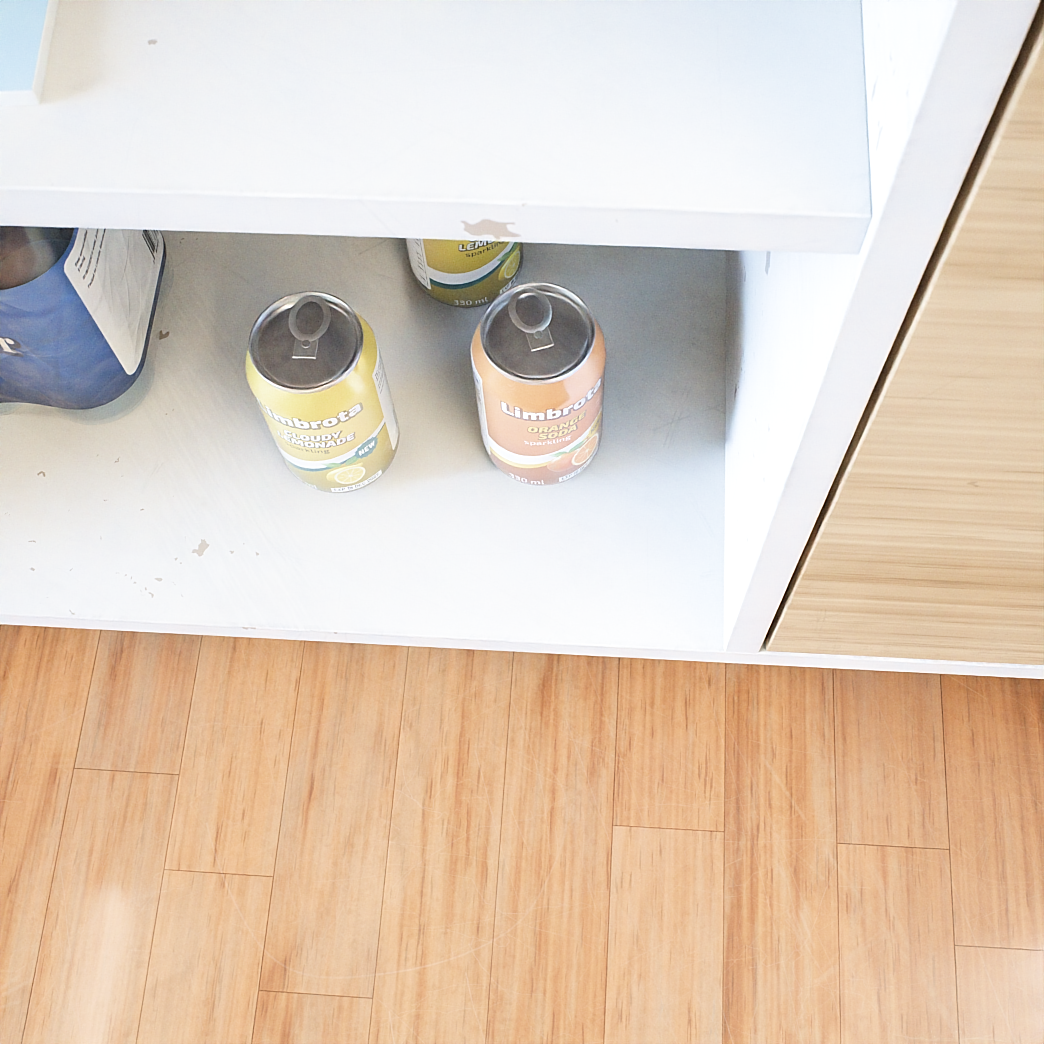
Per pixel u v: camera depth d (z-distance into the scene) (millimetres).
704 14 371
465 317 757
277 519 712
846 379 413
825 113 356
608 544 701
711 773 761
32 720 785
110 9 379
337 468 676
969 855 738
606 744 769
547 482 698
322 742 775
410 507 713
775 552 548
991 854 738
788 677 781
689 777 760
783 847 743
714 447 721
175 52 372
